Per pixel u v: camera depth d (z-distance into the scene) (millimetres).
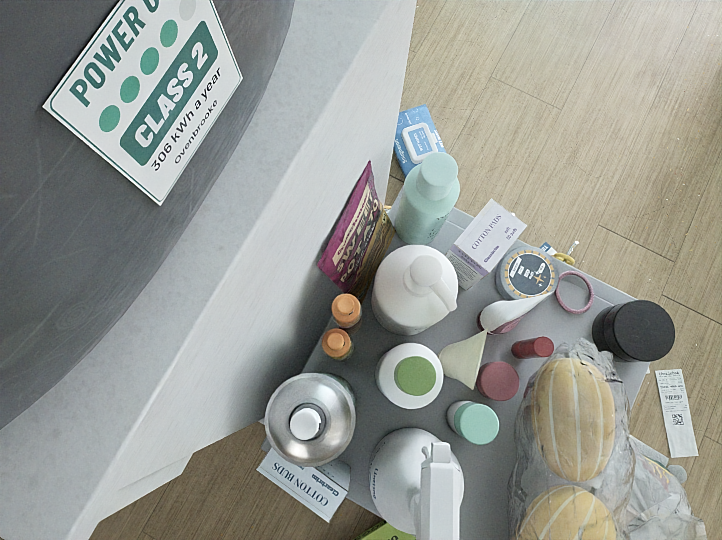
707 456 1027
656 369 1061
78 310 151
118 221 143
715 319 1084
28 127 99
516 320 462
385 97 365
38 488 204
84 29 100
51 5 90
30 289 125
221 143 181
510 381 523
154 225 164
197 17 129
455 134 1164
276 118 238
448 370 493
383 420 543
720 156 1161
